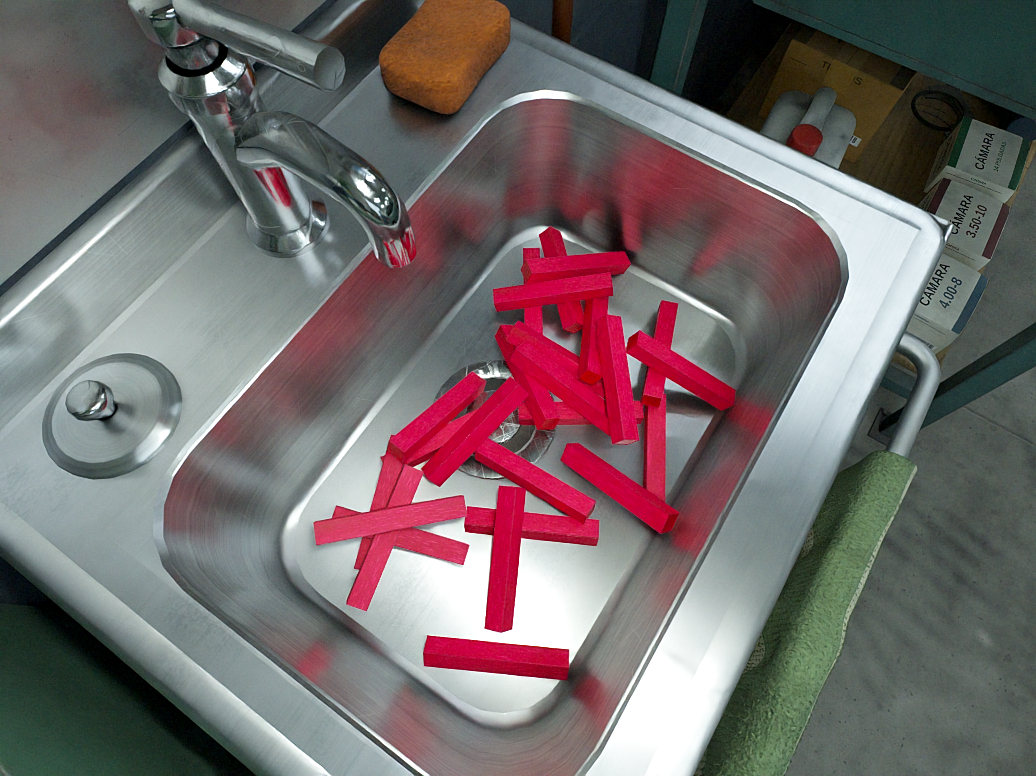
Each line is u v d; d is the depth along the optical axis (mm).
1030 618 1120
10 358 305
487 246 492
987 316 1357
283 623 330
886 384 1128
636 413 444
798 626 359
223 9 232
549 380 434
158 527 305
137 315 348
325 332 370
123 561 297
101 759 314
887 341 342
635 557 417
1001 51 675
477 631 400
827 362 339
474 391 445
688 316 489
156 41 246
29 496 309
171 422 319
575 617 404
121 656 281
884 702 1067
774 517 307
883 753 1038
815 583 369
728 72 1531
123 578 294
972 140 1203
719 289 472
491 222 479
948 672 1085
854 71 1133
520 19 577
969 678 1082
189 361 338
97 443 312
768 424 329
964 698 1070
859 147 1239
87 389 303
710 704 274
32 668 350
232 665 280
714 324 486
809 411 328
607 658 344
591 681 346
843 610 357
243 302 352
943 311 1058
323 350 376
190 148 334
